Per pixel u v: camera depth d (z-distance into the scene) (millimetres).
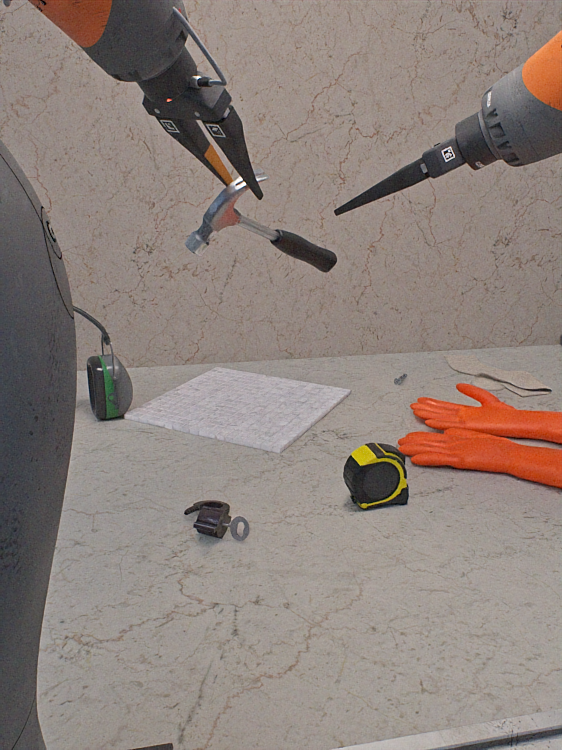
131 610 672
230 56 1278
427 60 1357
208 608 676
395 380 1332
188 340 1435
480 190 1467
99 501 881
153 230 1349
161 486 922
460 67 1375
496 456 956
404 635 640
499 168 1460
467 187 1459
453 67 1372
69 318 217
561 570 742
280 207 1388
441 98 1387
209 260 1391
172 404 1196
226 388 1279
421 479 948
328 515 852
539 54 697
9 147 1248
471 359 1485
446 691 574
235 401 1213
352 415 1178
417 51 1347
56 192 1289
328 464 991
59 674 589
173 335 1425
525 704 561
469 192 1463
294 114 1336
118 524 827
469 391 1156
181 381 1347
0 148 199
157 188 1325
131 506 869
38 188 1280
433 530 819
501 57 1386
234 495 899
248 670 595
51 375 200
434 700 564
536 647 626
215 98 666
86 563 748
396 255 1474
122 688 574
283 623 655
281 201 1384
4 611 205
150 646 623
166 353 1434
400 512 860
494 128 730
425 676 590
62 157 1272
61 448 217
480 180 1460
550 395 1284
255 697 566
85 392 1281
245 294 1430
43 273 196
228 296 1424
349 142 1376
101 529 816
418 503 883
